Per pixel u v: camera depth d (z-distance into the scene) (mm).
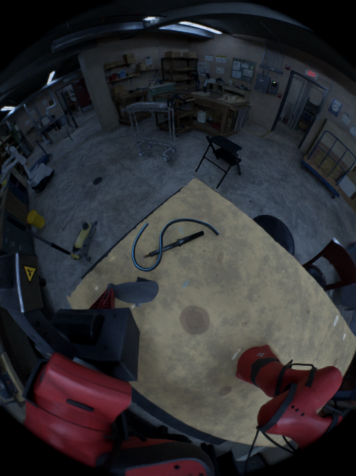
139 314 500
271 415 88
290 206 1805
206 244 611
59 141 3286
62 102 4948
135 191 1942
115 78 1776
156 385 372
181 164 2153
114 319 147
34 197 2131
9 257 51
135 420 606
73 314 126
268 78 1622
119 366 95
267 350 376
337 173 1834
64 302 1317
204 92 1961
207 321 485
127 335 133
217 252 595
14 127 1913
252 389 334
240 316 484
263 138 2657
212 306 508
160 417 749
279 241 791
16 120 1981
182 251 601
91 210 1844
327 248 613
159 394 352
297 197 1885
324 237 1576
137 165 2188
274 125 2710
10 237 1059
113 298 232
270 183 1990
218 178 2010
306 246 1535
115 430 441
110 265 581
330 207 1825
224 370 394
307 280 516
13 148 1042
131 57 1456
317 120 1611
